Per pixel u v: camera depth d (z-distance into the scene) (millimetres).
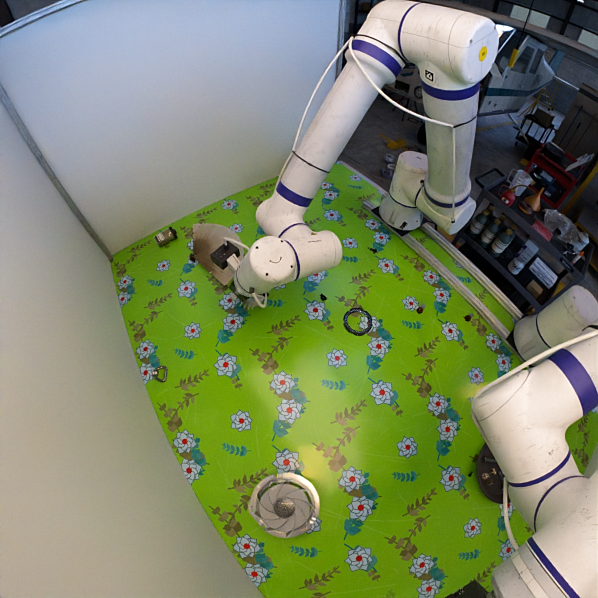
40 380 311
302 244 599
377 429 695
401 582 451
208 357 814
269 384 771
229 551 507
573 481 173
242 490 608
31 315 359
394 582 454
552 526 142
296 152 583
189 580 307
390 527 544
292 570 488
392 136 3417
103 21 419
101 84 561
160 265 1015
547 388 239
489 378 754
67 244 646
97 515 254
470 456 629
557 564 106
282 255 534
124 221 984
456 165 588
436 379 765
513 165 3268
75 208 782
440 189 711
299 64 887
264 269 513
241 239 1079
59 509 201
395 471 628
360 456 657
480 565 443
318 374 787
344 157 3020
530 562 127
